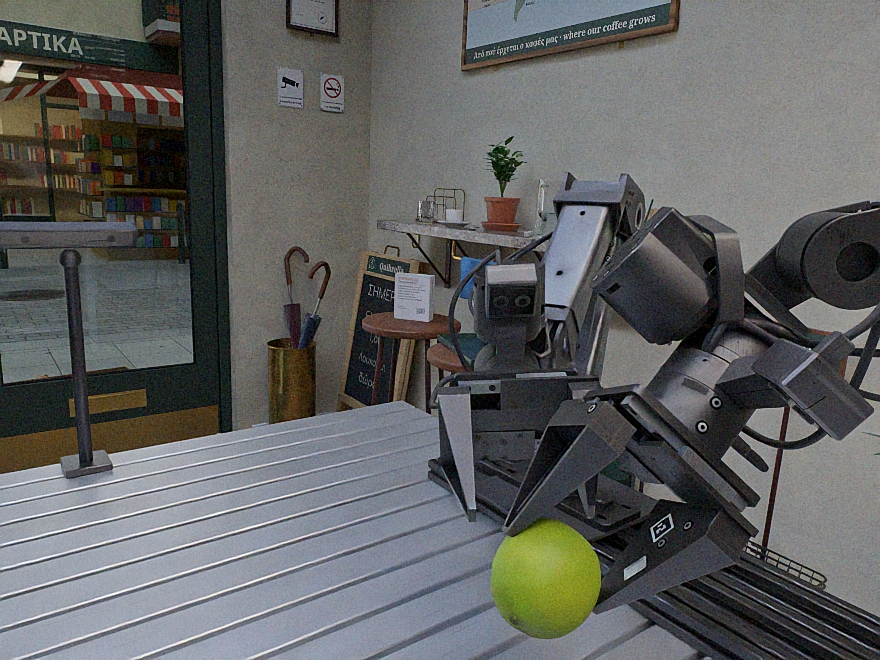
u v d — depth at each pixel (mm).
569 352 697
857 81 1435
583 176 2083
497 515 853
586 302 718
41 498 875
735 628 617
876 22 1396
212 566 737
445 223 2284
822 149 1506
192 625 634
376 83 3021
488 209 2212
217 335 2956
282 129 2857
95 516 828
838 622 648
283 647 613
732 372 389
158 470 965
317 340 3163
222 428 3033
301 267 3039
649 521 433
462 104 2535
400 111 2884
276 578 725
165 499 879
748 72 1627
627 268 407
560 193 781
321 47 2886
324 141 2982
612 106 1967
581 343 806
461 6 2485
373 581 717
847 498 1533
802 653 615
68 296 901
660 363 1915
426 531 827
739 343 407
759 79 1607
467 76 2495
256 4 2691
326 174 3020
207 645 607
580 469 380
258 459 1019
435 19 2622
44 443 2616
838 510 1551
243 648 606
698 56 1730
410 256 2927
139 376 2780
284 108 2844
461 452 482
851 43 1438
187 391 2913
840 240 386
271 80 2788
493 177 2429
